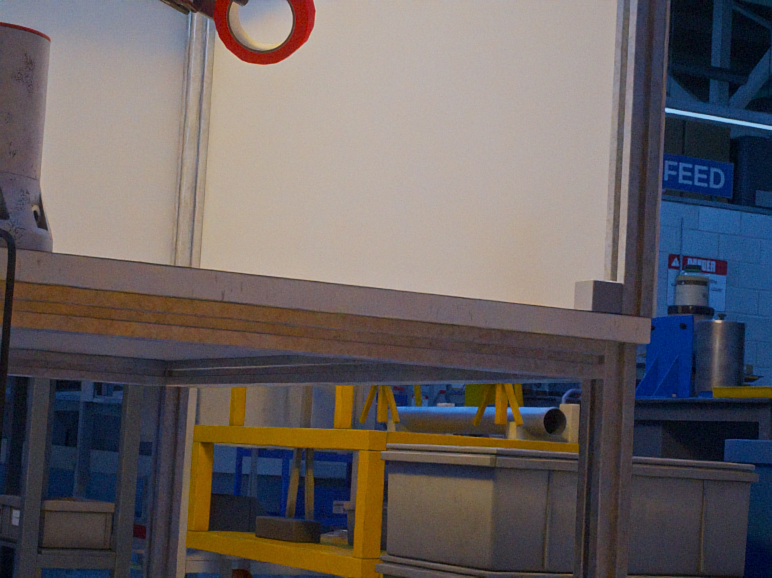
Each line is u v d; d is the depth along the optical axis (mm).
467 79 2389
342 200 2667
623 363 1990
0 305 1655
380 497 4356
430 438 4431
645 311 1992
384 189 2558
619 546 1970
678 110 12945
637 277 2000
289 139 2845
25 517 5433
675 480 3443
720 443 6479
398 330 1848
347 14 2711
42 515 5584
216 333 1749
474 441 4490
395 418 5263
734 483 3513
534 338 1930
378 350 1836
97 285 1681
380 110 2591
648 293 1995
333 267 2672
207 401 5680
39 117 1712
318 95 2770
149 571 3033
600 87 2123
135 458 5607
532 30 2263
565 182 2167
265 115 2931
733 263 13866
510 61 2300
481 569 3271
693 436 6424
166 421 3046
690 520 3458
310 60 2806
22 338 2617
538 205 2213
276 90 2904
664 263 13554
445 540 3379
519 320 1910
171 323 1737
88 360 2984
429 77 2477
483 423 4980
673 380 6449
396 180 2530
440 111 2442
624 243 1986
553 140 2198
